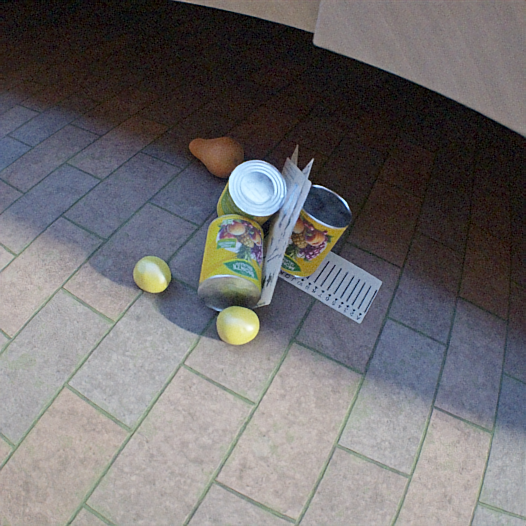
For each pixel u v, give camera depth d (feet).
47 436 1.233
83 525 1.060
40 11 4.226
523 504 1.242
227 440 1.348
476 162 2.850
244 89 2.989
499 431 1.464
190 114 2.649
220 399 1.446
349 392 1.529
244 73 3.192
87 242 1.824
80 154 2.240
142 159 2.269
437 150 2.841
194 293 1.731
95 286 1.676
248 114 2.738
